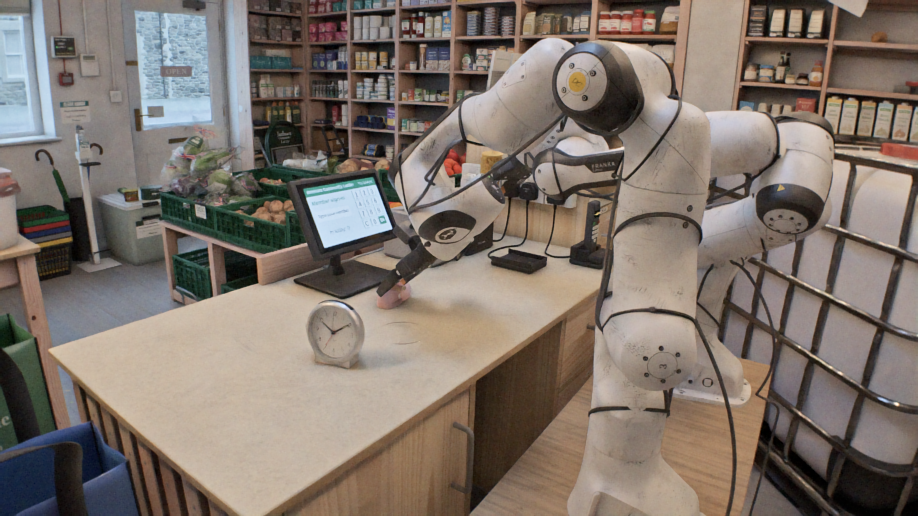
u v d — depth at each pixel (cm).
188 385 87.0
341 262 148.2
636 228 70.4
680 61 340.3
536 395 134.0
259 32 489.9
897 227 144.4
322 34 520.0
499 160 131.7
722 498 90.7
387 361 97.7
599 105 65.7
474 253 160.2
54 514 54.7
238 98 506.3
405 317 116.0
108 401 81.1
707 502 89.9
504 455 144.3
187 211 307.5
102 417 91.1
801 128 87.0
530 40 410.4
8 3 358.2
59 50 373.6
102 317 310.9
